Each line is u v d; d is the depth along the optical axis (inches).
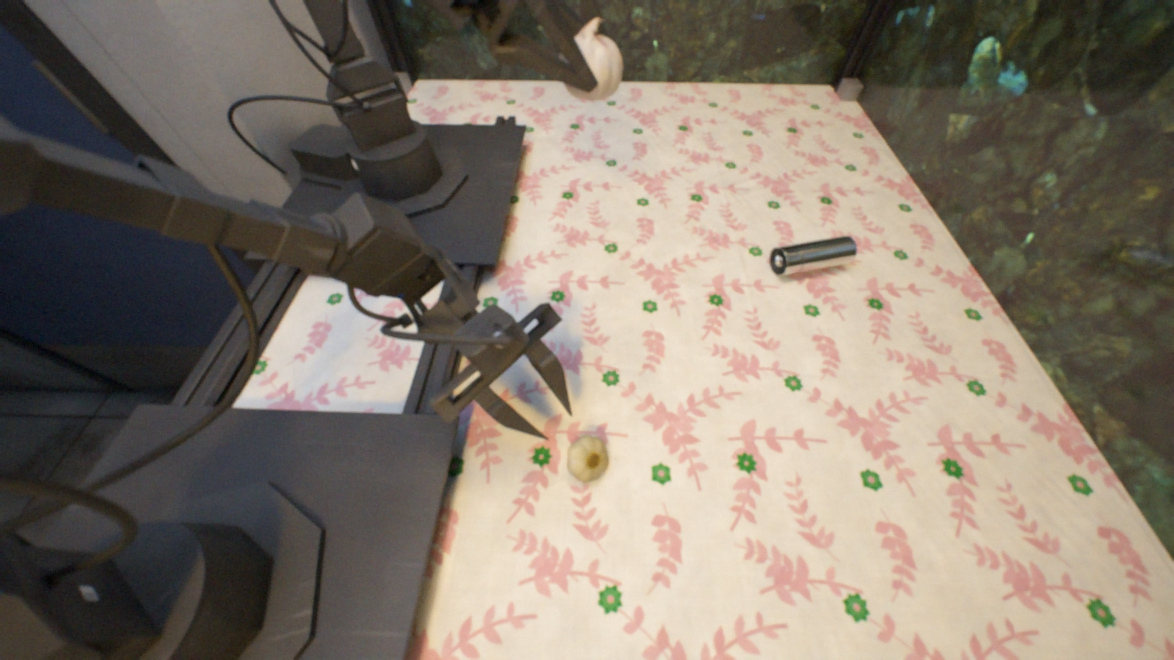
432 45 37.32
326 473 16.28
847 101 37.23
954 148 26.64
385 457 16.65
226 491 15.54
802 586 15.50
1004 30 23.31
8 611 7.94
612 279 24.64
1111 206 18.18
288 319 22.99
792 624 14.82
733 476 17.90
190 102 22.83
